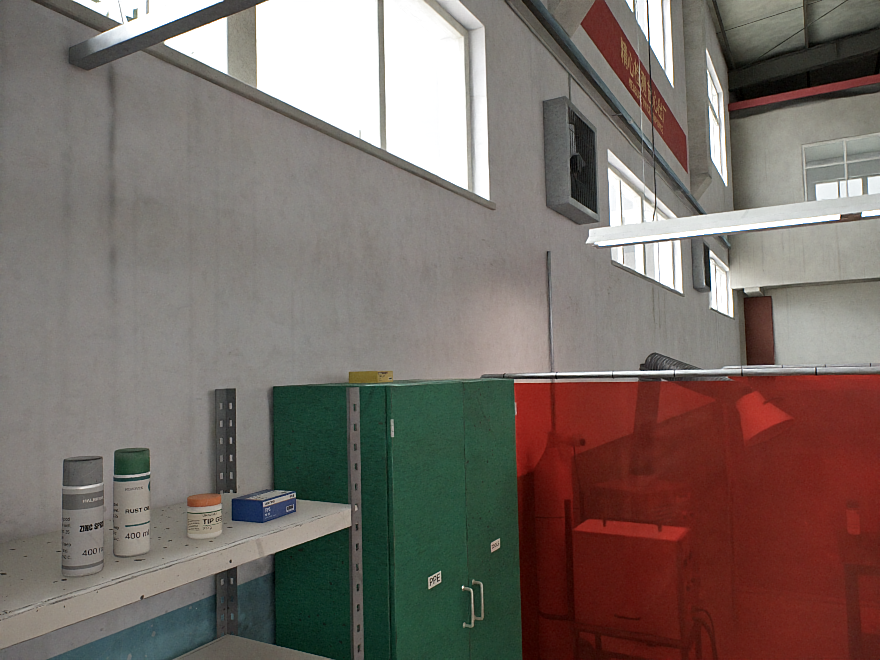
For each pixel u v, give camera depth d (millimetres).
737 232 3475
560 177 4477
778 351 14708
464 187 3743
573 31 5031
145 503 1304
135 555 1284
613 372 2859
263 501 1551
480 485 2404
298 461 2093
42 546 1379
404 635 1935
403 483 1968
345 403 2011
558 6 4706
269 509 1569
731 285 13800
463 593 2255
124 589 1141
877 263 12572
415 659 1979
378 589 1930
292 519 1577
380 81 3038
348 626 1977
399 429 1963
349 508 1692
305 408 2086
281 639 2101
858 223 12744
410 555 1982
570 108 4575
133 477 1289
